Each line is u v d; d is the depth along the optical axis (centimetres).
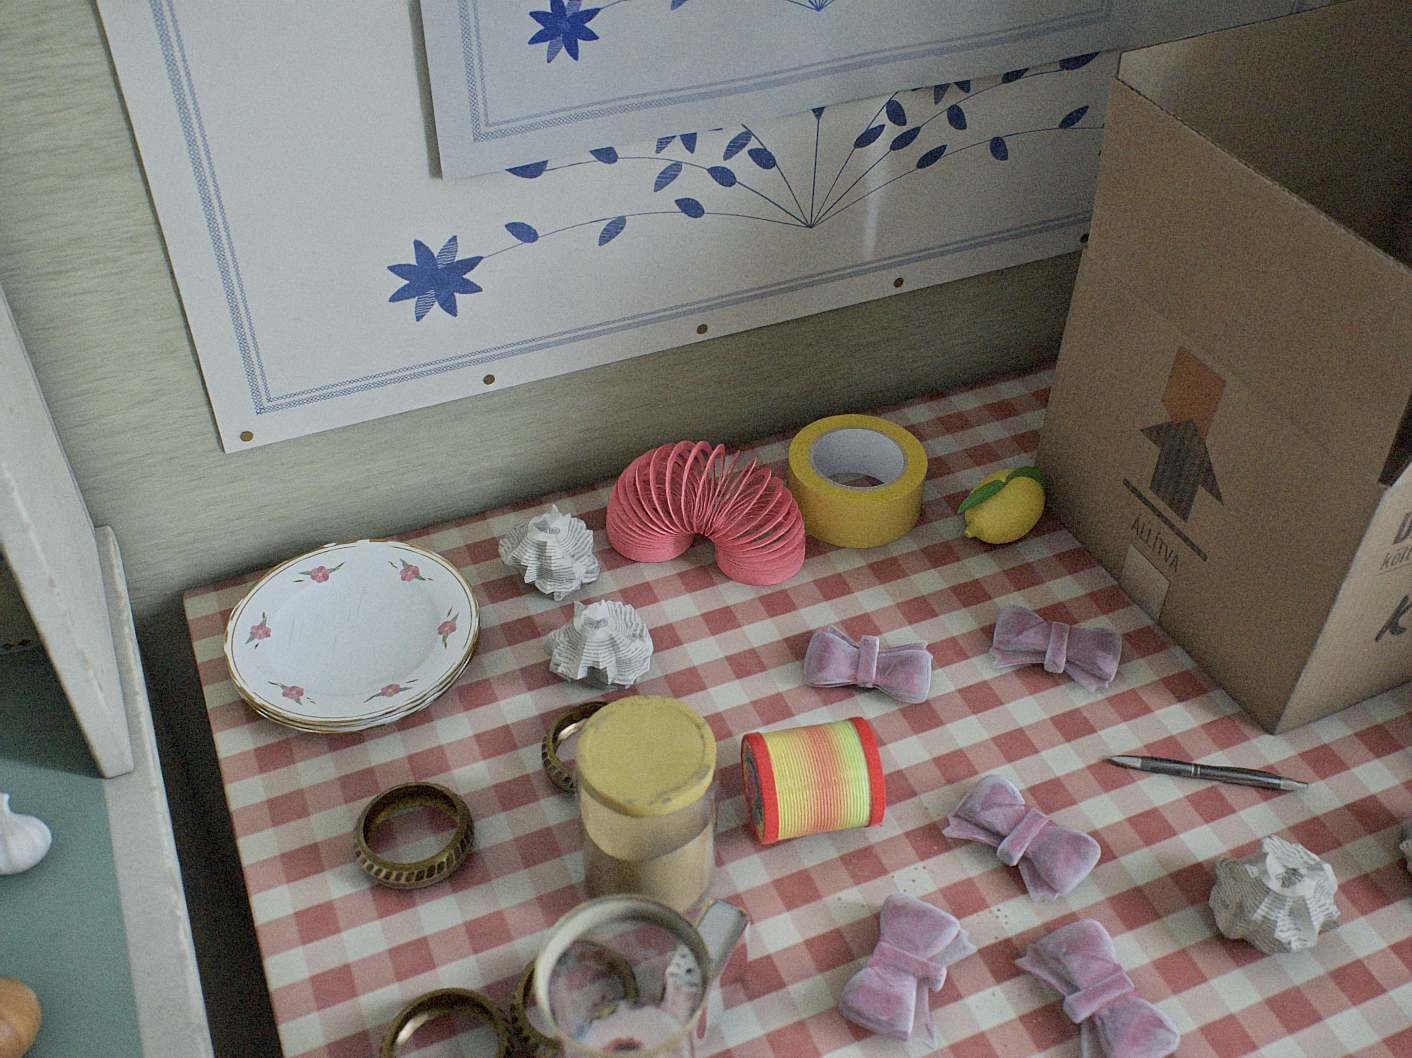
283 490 115.3
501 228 107.3
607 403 122.9
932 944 91.9
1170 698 109.8
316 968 92.4
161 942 84.0
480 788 102.8
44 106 89.5
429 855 98.7
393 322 108.9
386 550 116.3
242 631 109.8
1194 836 100.8
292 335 106.1
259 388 107.9
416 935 94.2
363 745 105.4
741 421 130.7
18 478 77.6
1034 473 120.8
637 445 127.5
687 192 111.9
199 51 90.6
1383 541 94.0
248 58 92.1
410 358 111.5
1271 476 98.4
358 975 92.1
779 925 95.2
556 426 122.3
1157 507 110.4
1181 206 97.5
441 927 94.7
